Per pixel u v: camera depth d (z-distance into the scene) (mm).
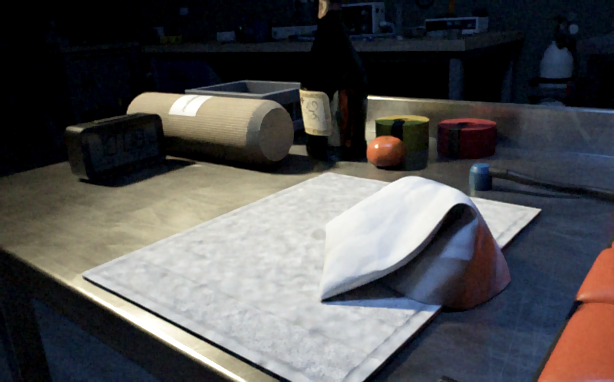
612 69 2307
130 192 641
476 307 352
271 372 294
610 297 324
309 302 360
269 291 378
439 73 2832
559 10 2376
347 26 2802
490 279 361
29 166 4136
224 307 360
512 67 2514
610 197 520
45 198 636
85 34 5042
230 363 308
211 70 3078
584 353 265
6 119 5536
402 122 751
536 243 441
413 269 363
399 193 407
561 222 481
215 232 490
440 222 339
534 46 2487
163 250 458
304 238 465
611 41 1786
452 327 331
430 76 2870
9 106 5664
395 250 358
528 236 456
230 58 2887
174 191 635
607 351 263
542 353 302
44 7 5362
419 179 426
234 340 323
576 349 270
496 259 369
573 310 322
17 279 492
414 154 739
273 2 3435
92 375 1586
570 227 469
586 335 279
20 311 720
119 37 4687
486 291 357
